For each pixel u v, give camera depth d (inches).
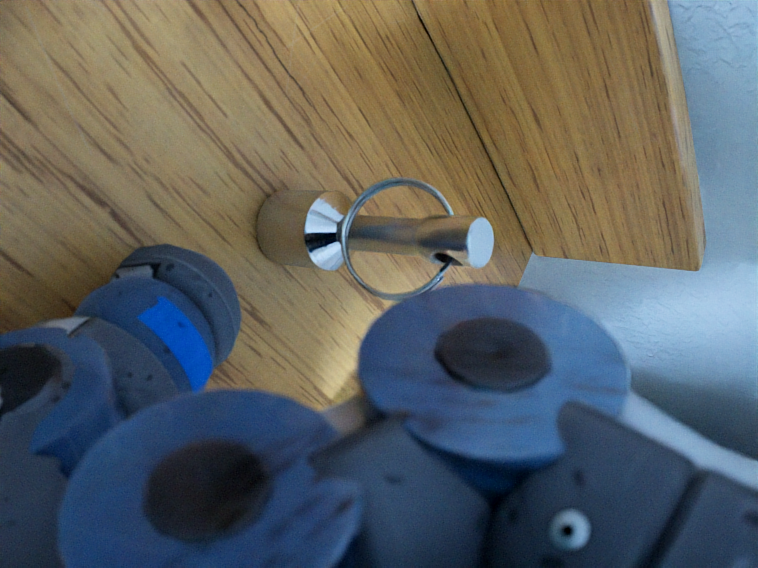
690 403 14.61
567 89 6.77
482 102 7.61
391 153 6.81
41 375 2.60
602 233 8.65
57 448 2.35
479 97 7.56
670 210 7.56
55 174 3.96
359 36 6.19
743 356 11.79
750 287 9.97
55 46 3.82
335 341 6.41
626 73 6.17
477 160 8.28
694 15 6.52
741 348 11.59
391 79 6.67
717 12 6.33
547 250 9.68
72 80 3.96
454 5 6.51
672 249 8.16
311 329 6.11
